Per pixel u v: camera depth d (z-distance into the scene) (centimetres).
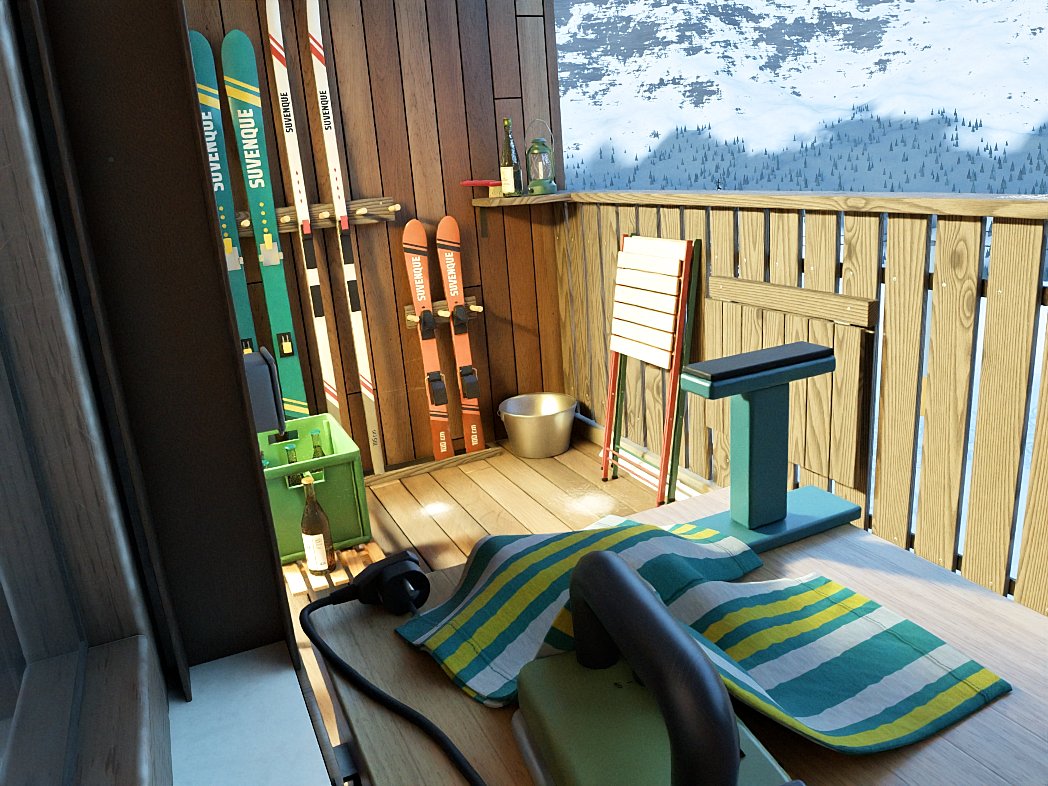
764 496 62.2
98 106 33.0
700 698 30.2
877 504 202.5
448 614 53.9
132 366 36.0
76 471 31.8
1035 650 47.0
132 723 28.3
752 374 58.3
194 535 38.9
